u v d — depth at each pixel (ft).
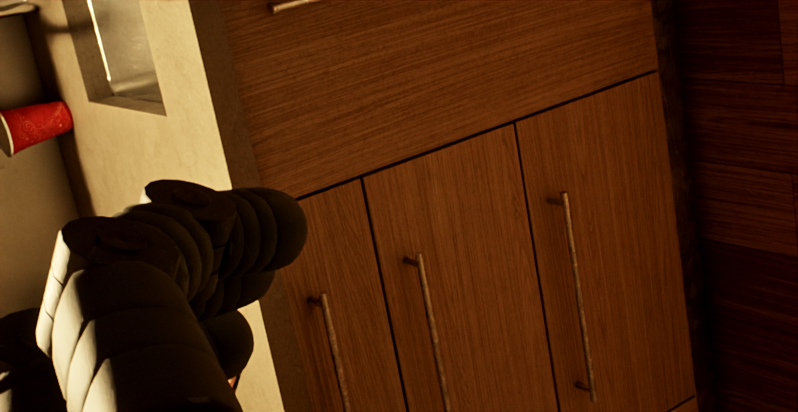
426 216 5.344
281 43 4.770
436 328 5.299
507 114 5.550
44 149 6.344
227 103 4.589
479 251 5.564
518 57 5.541
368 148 5.099
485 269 5.603
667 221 6.340
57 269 0.418
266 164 4.806
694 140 6.632
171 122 4.952
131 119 5.337
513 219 5.666
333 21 4.903
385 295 5.277
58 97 6.128
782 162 6.167
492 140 5.516
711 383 7.106
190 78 4.641
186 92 4.718
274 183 4.842
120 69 5.824
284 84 4.805
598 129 5.927
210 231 0.480
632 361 6.329
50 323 0.422
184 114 4.808
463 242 5.497
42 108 5.960
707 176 6.638
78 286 0.398
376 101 5.090
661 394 6.513
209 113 4.597
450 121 5.350
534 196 5.728
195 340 0.379
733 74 6.249
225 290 0.581
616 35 5.910
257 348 4.968
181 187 0.496
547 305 5.885
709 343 7.041
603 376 6.207
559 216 5.848
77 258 0.409
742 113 6.283
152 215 0.461
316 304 4.965
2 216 6.259
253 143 4.757
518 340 5.799
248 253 0.506
